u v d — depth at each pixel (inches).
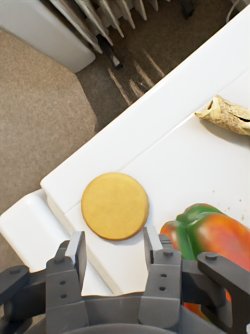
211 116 9.65
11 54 45.84
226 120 9.55
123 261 11.26
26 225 11.92
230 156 10.33
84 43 35.92
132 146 10.82
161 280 4.75
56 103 45.43
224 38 10.04
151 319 3.75
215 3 40.84
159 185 10.79
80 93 44.72
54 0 24.40
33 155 46.75
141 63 42.94
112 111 44.19
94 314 4.46
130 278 11.27
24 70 45.75
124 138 10.84
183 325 4.16
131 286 11.29
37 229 11.86
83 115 44.94
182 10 40.26
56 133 45.85
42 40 28.55
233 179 10.38
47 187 11.48
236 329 5.07
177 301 4.06
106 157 11.01
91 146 11.06
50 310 4.05
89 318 4.39
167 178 10.73
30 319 5.82
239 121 9.46
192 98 10.35
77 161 11.20
